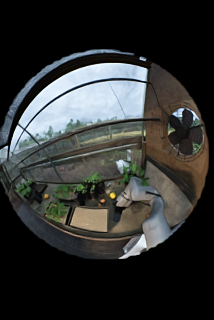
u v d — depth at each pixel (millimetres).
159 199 148
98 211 409
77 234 200
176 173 248
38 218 475
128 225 262
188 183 122
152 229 51
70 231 226
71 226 267
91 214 385
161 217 67
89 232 243
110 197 576
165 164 374
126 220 308
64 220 303
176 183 229
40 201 468
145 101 391
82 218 347
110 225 298
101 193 639
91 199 589
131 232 197
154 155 525
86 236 193
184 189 140
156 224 57
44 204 460
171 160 302
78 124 32843
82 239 373
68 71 93
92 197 557
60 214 321
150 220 80
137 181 267
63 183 901
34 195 419
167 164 349
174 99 115
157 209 113
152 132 480
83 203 508
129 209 397
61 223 281
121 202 305
